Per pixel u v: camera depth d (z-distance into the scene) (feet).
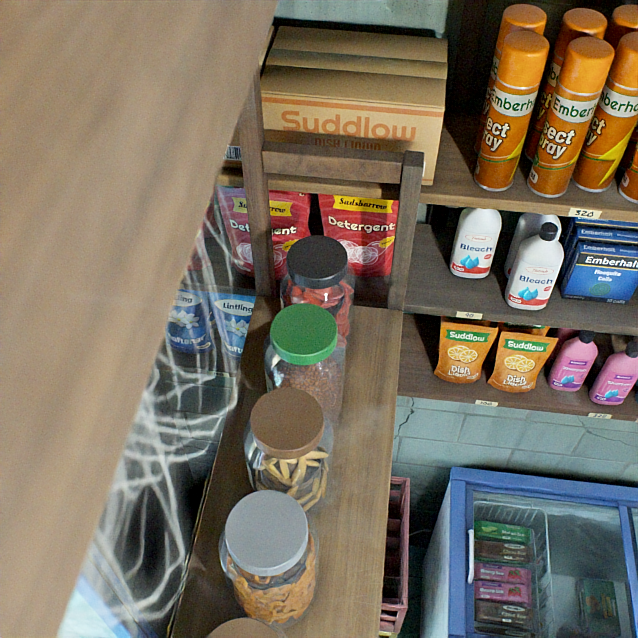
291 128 3.527
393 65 3.526
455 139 3.949
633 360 4.683
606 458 7.169
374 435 3.573
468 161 3.827
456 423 7.007
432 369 5.267
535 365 4.892
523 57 3.081
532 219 4.142
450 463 7.673
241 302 4.839
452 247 4.494
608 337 5.471
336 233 4.291
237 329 4.990
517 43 3.111
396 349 3.916
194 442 8.046
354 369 3.829
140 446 6.301
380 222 4.187
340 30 3.737
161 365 5.280
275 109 3.452
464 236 4.254
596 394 5.018
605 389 4.936
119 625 6.339
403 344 5.412
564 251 4.461
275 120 3.502
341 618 3.011
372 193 3.702
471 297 4.422
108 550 5.756
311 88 3.394
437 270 4.565
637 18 3.257
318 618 3.010
